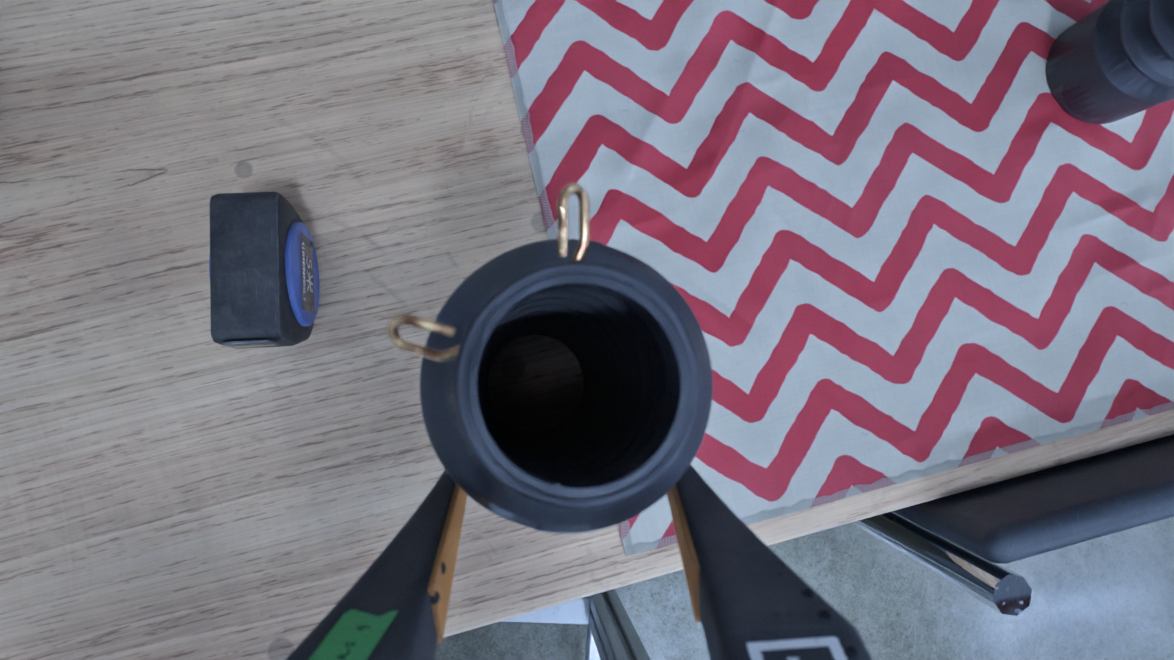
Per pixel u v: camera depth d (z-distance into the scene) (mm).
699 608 158
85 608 388
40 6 409
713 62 441
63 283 399
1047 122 458
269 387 405
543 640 1137
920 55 454
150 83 411
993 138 454
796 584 145
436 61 427
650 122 435
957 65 455
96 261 402
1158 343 453
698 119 438
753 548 157
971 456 437
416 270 417
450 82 427
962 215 448
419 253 418
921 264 443
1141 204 459
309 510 402
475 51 429
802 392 431
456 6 430
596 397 317
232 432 401
